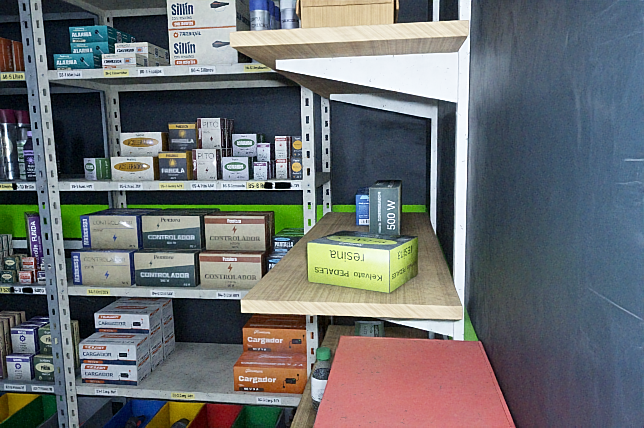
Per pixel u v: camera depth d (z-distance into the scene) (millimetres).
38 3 1574
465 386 486
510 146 448
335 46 654
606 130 241
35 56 1606
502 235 482
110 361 1739
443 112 1134
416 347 578
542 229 348
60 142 2066
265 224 1672
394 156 1885
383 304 662
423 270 825
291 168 1558
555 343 319
